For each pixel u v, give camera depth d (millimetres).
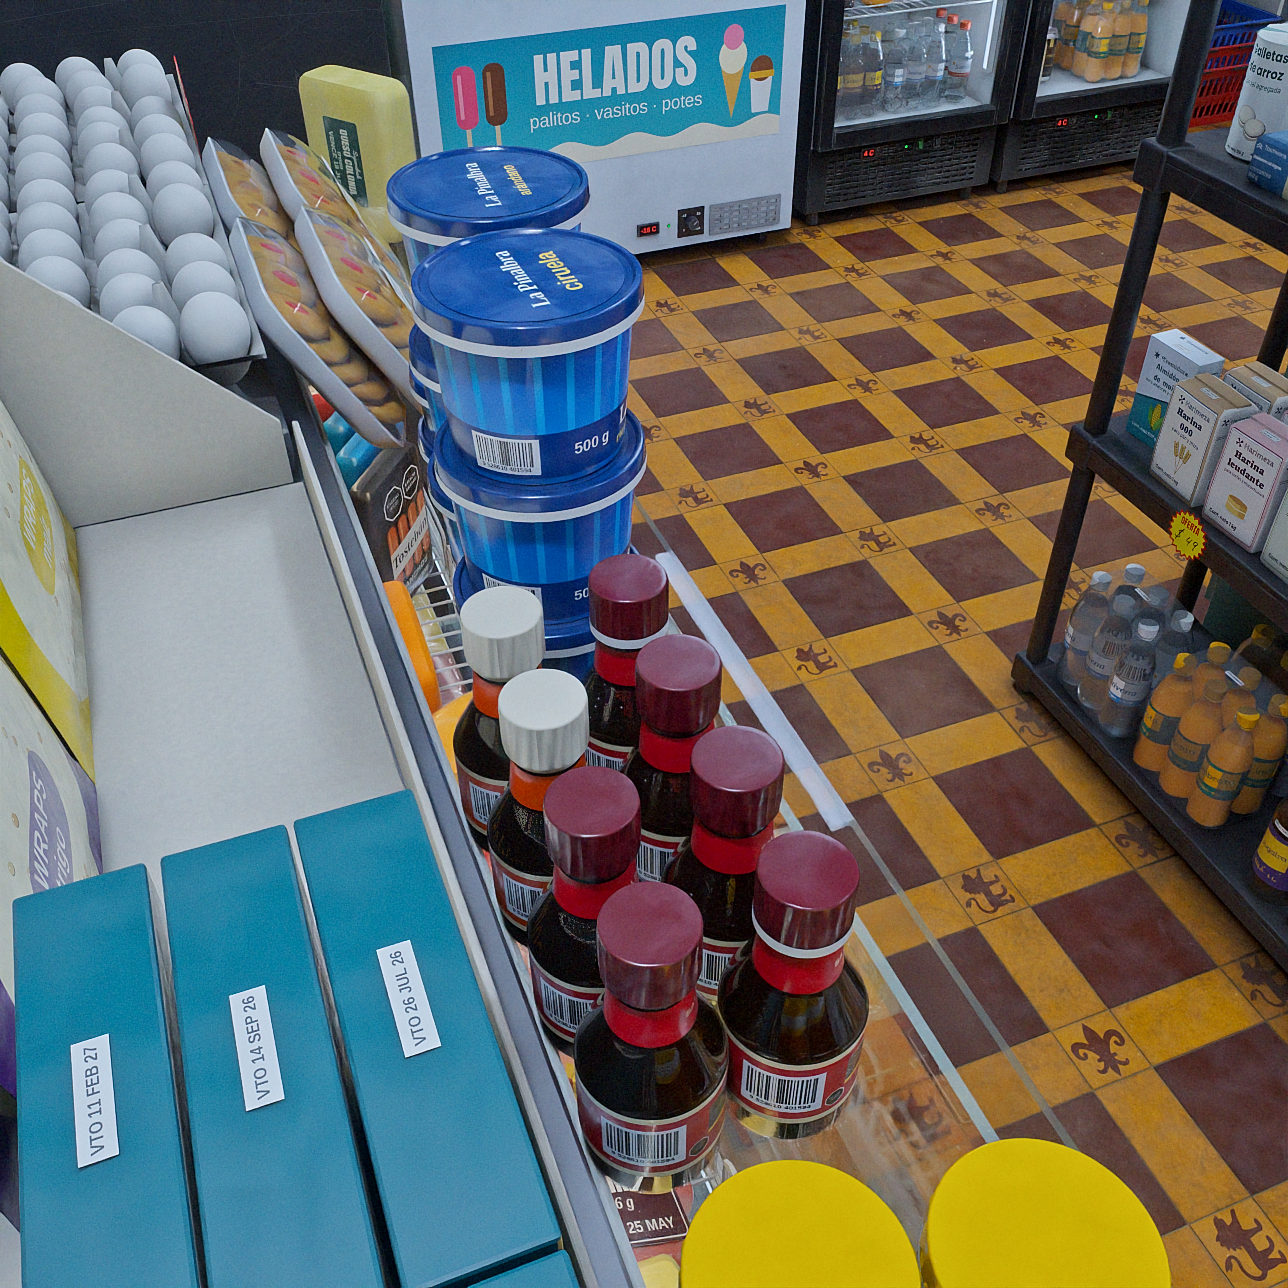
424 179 661
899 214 4060
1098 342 3401
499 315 543
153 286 801
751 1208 415
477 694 592
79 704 669
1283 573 1712
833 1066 494
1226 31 4405
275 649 719
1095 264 3766
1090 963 1920
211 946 338
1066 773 2215
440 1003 325
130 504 815
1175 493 1872
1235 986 1887
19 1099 306
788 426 3093
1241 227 1607
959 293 3630
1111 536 2740
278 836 367
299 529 807
